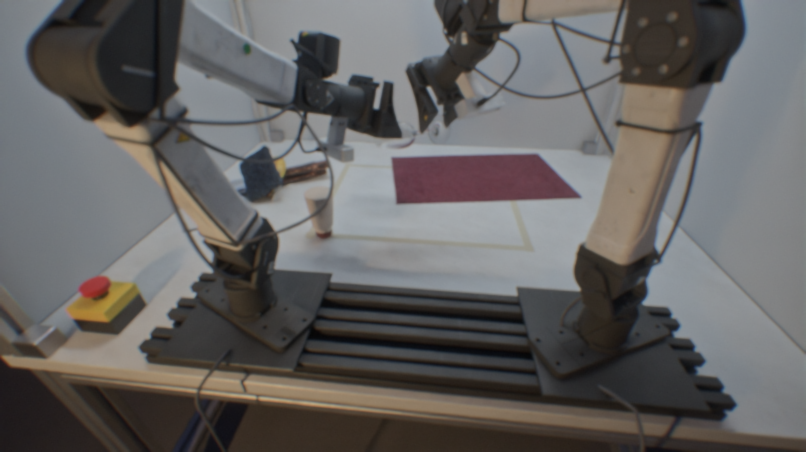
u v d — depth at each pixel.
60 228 0.613
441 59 0.593
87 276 0.667
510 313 0.557
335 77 1.183
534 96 0.524
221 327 0.523
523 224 0.837
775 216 0.598
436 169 1.088
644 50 0.317
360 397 0.488
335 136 0.627
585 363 0.460
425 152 1.215
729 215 0.691
